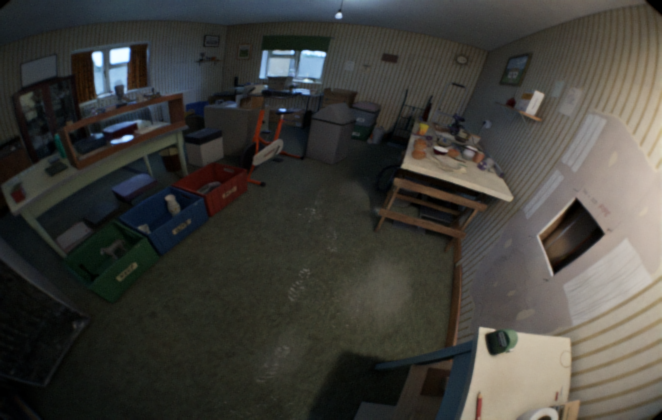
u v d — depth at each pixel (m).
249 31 3.076
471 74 2.725
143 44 1.992
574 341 0.383
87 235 1.331
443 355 0.546
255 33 3.096
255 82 3.927
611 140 0.479
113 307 0.979
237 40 3.266
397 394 0.841
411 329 1.201
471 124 2.691
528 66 1.189
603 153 0.532
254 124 2.384
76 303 0.897
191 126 2.902
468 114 2.979
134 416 0.461
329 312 1.256
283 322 1.163
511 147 1.428
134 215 1.390
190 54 2.882
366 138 3.722
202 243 1.537
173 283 1.231
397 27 2.417
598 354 0.260
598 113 0.536
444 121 3.482
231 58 3.607
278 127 2.324
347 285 1.433
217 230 1.663
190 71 3.171
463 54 2.500
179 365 0.821
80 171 0.911
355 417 0.710
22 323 0.383
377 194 2.367
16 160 1.106
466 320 1.100
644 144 0.307
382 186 2.518
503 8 0.761
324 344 1.081
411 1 1.210
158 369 0.764
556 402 0.219
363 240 1.792
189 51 2.812
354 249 1.702
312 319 1.204
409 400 0.542
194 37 2.646
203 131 2.255
